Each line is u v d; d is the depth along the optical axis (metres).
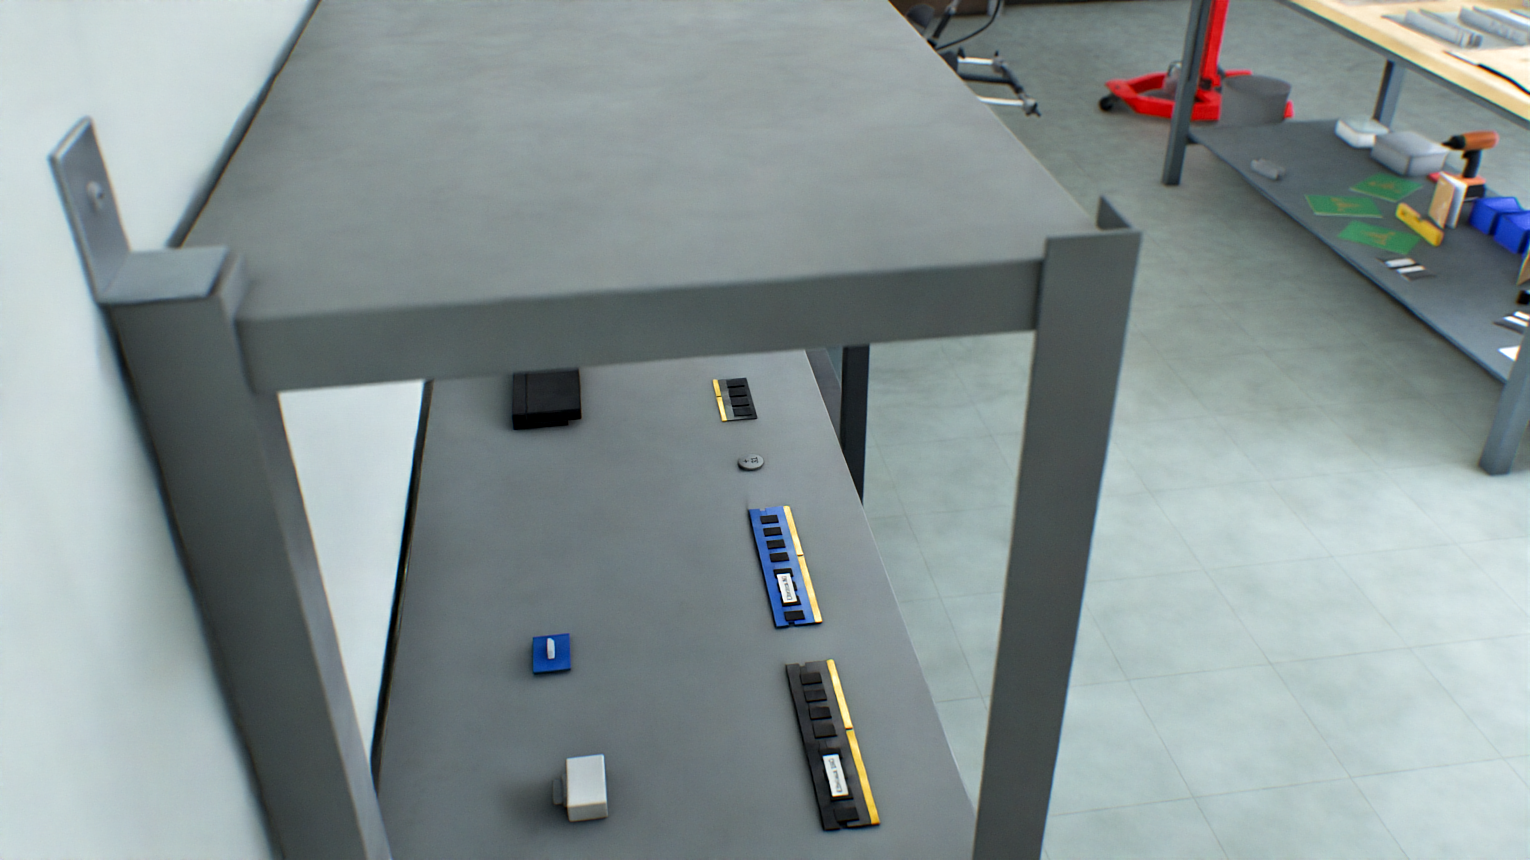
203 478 0.443
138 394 0.423
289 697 0.500
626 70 0.643
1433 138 5.084
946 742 0.763
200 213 0.494
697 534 0.939
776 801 0.726
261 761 0.515
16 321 0.348
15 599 0.334
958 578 2.792
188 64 0.524
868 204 0.493
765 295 0.441
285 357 0.427
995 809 0.597
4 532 0.331
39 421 0.357
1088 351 0.469
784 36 0.692
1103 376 0.476
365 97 0.611
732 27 0.708
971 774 2.320
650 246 0.462
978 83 5.744
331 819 0.538
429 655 0.832
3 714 0.322
